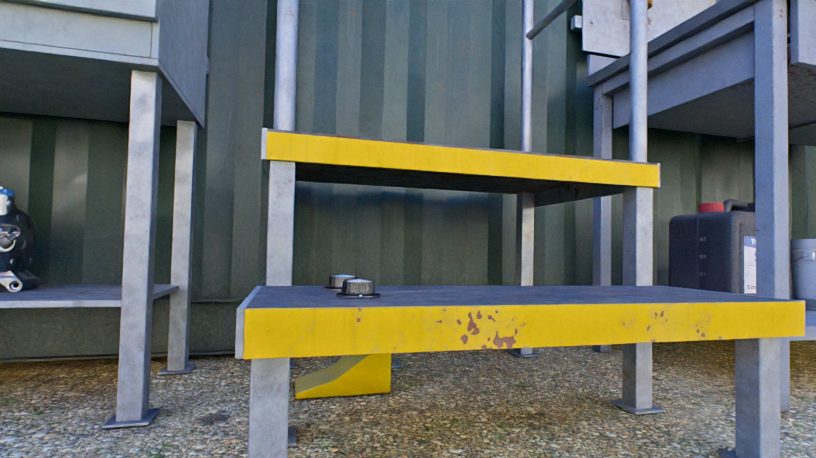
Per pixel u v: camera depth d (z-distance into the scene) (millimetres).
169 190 1178
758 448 643
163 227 1178
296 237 1251
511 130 1482
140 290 767
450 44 1424
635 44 909
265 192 1260
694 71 1126
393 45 1343
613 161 867
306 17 1279
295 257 1249
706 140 1703
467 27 1414
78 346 1139
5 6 701
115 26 741
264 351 436
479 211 1405
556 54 1494
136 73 775
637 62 905
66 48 722
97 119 1095
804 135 1458
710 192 1700
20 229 834
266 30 1282
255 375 461
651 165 886
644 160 896
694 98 1124
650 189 894
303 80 1270
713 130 1423
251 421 459
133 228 767
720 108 1210
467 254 1389
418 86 1383
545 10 1491
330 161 717
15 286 858
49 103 976
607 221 1403
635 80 906
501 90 1465
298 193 1256
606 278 1396
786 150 908
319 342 451
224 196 1226
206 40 1154
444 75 1422
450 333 488
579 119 1553
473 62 1410
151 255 788
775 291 890
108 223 1150
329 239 1306
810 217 1837
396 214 1332
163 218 1179
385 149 742
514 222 1476
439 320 485
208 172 1198
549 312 522
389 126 1333
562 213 1483
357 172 1050
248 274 1249
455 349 489
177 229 1075
